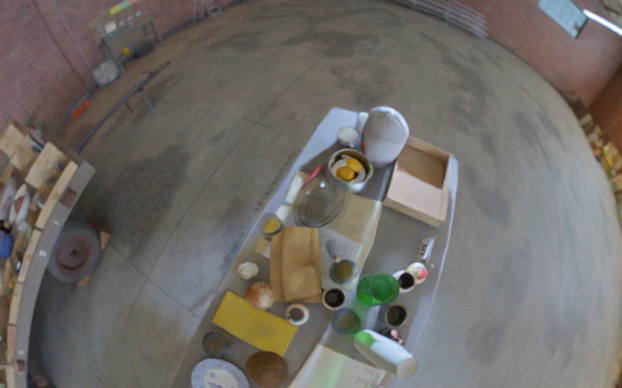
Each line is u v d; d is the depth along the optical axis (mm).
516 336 1195
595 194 1996
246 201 1655
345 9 3924
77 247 1154
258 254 764
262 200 1661
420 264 721
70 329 1092
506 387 993
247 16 3562
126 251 1456
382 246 784
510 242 1558
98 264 1388
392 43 2988
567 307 1216
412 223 822
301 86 2238
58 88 1749
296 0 4306
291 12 3632
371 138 800
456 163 957
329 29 3104
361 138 893
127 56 2841
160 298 1336
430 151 940
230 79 2317
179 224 1568
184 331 1258
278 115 2028
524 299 1329
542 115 2746
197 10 3534
